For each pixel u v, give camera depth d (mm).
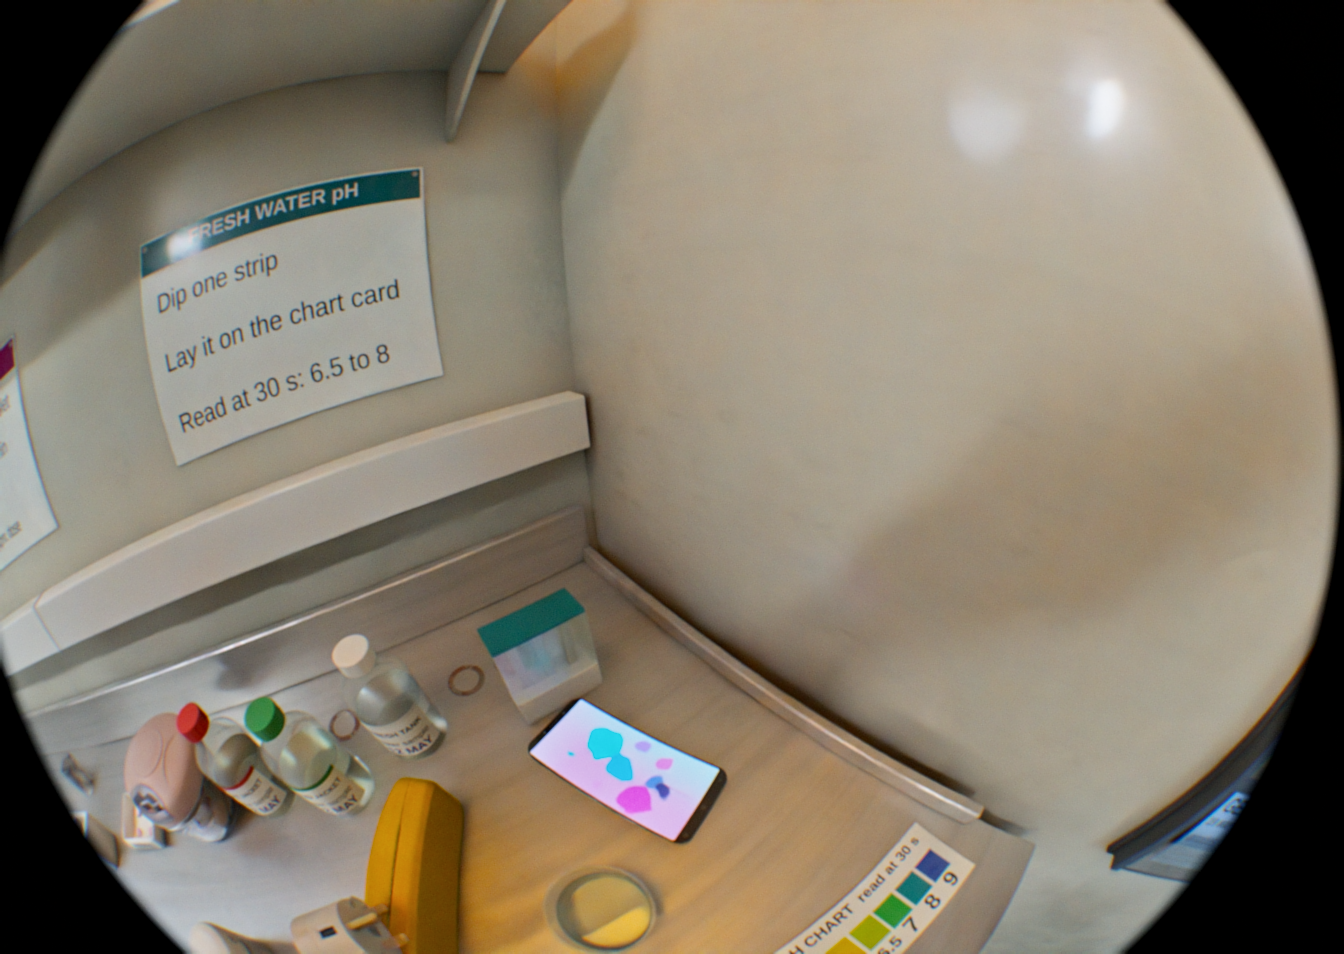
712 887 151
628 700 310
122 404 115
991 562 155
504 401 389
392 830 132
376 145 218
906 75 103
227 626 219
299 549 251
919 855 134
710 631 380
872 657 231
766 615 308
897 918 94
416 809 152
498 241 331
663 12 173
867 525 214
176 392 160
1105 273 76
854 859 150
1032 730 131
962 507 164
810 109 150
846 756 229
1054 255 94
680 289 274
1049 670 126
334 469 265
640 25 193
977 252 122
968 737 171
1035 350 116
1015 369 126
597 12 212
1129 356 78
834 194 165
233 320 187
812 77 138
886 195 145
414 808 152
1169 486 68
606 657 357
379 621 333
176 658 164
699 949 106
